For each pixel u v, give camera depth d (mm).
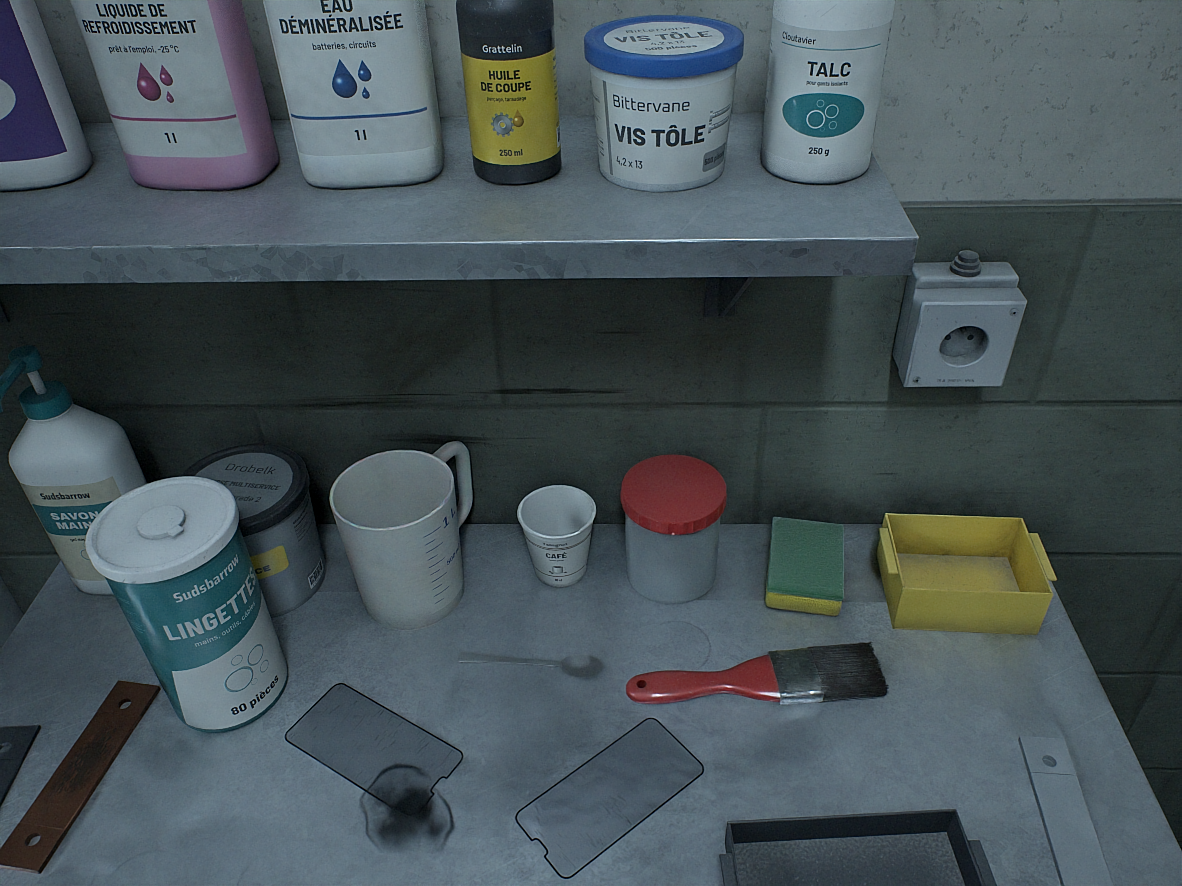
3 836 723
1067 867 677
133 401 906
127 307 841
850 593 899
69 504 844
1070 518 968
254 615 759
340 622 886
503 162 604
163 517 707
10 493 985
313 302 832
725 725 786
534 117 590
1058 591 1035
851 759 757
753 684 800
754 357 856
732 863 660
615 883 682
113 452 836
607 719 793
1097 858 682
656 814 724
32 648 870
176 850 710
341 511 848
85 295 834
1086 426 894
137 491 736
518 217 577
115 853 710
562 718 795
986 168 741
